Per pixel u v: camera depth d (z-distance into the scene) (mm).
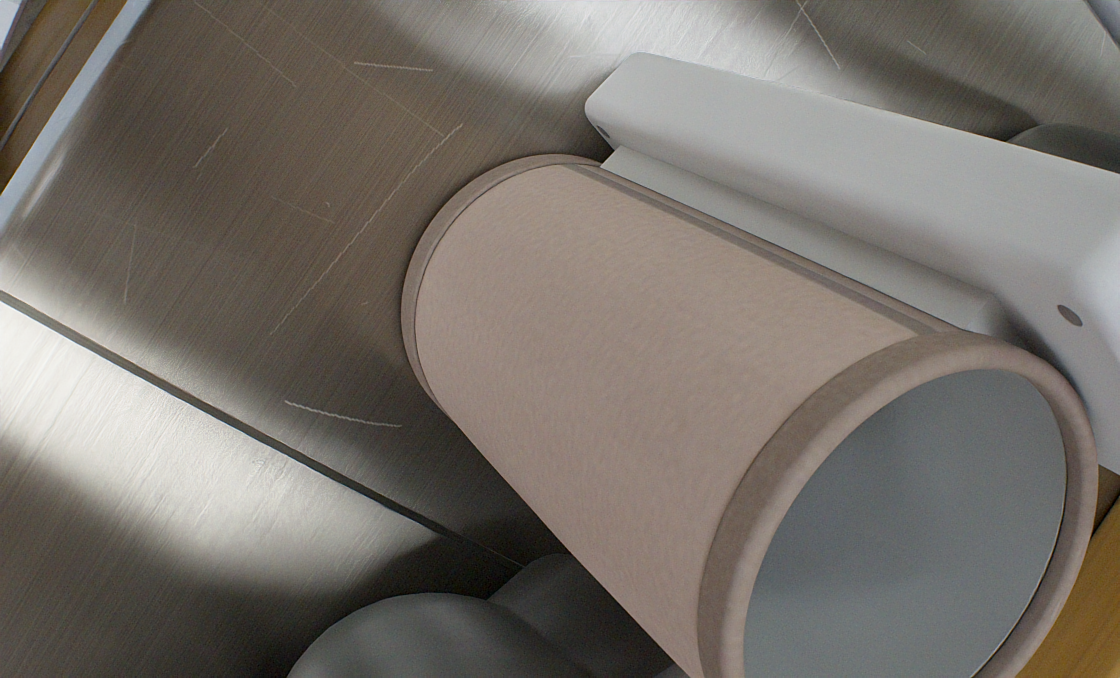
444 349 238
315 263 253
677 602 160
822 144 194
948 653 186
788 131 202
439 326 240
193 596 265
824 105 200
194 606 265
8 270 226
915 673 186
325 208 250
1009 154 163
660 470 165
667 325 180
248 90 236
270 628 275
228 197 241
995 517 190
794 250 198
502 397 211
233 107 235
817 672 191
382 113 249
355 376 265
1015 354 155
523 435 203
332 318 258
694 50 275
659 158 245
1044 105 327
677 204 227
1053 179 154
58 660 255
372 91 246
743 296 177
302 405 262
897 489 211
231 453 258
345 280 257
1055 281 145
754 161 204
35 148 248
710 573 151
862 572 208
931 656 187
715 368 166
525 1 254
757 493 147
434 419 276
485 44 253
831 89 294
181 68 229
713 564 150
